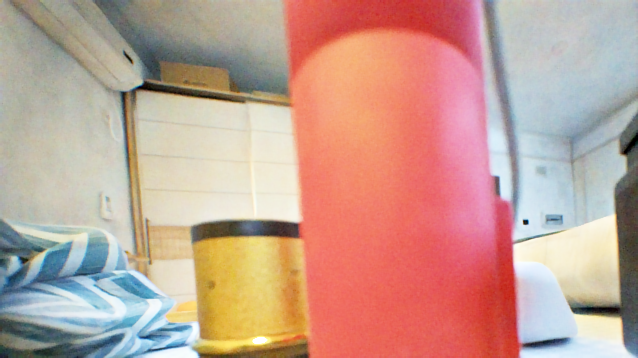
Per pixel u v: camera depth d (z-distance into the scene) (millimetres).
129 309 310
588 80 2976
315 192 98
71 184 1557
